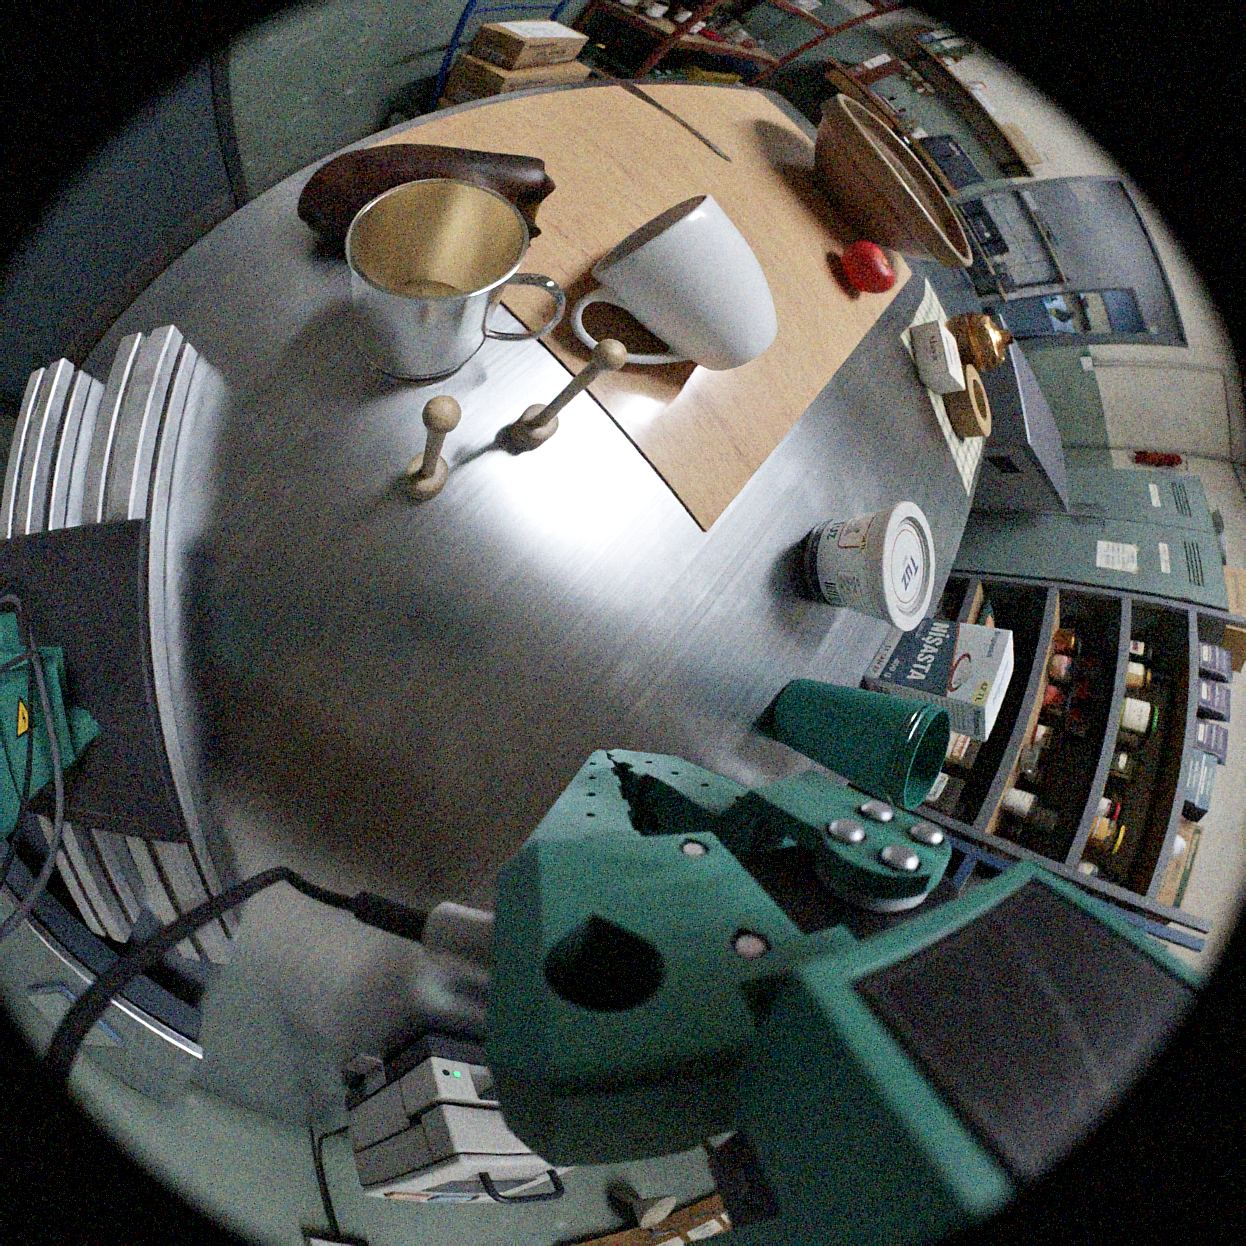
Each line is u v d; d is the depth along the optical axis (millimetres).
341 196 116
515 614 243
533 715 256
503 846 260
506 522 233
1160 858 277
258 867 192
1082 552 941
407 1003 243
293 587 190
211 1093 141
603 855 56
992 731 1213
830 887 50
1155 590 590
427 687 228
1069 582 965
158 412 118
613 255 213
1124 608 707
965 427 439
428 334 149
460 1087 204
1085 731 869
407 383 197
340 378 181
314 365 173
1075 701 963
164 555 153
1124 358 698
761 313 195
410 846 234
